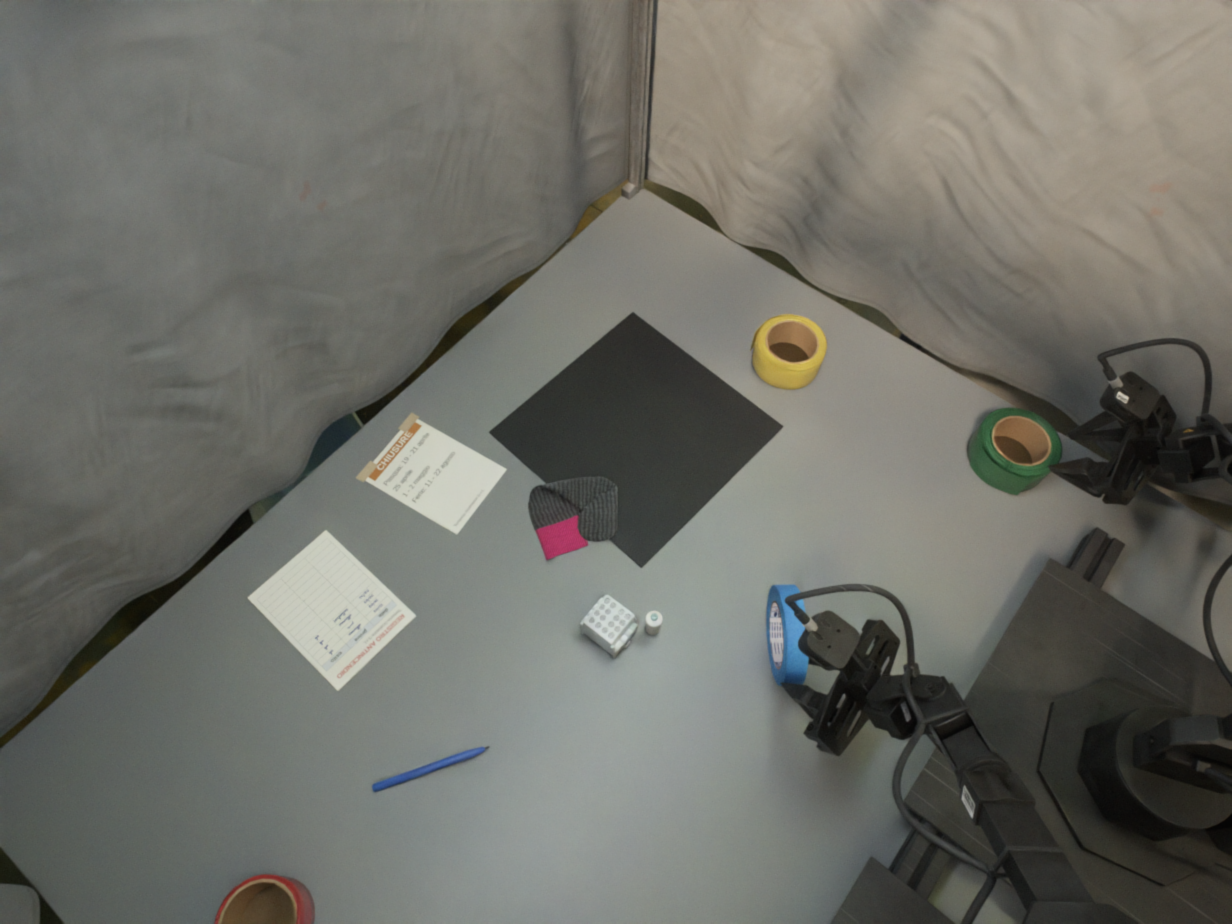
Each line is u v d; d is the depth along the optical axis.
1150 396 0.970
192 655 1.062
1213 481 1.153
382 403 2.163
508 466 1.197
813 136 1.180
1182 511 1.179
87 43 0.669
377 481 1.181
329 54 0.846
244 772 0.997
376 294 1.102
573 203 1.360
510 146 1.145
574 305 1.336
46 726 1.019
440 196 1.114
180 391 0.930
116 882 0.941
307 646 1.066
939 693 0.800
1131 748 0.902
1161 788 0.883
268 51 0.785
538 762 1.007
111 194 0.735
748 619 1.095
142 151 0.755
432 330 1.264
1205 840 0.928
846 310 1.339
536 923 0.928
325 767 1.001
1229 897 0.910
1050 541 1.155
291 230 0.931
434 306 1.241
